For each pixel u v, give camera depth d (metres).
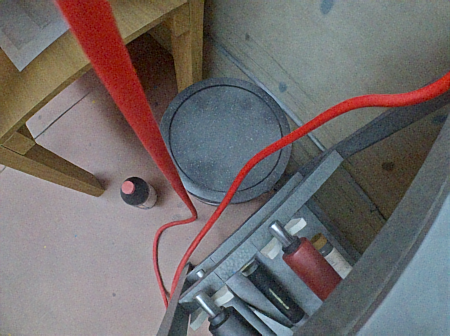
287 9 0.411
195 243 0.564
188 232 0.851
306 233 0.780
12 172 0.833
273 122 0.578
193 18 0.469
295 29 0.434
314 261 0.350
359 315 0.080
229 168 0.544
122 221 0.838
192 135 0.554
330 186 0.742
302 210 0.796
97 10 0.054
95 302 0.762
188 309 0.375
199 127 0.559
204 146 0.550
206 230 0.548
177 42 0.588
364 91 0.408
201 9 0.460
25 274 0.752
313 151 0.692
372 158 0.507
